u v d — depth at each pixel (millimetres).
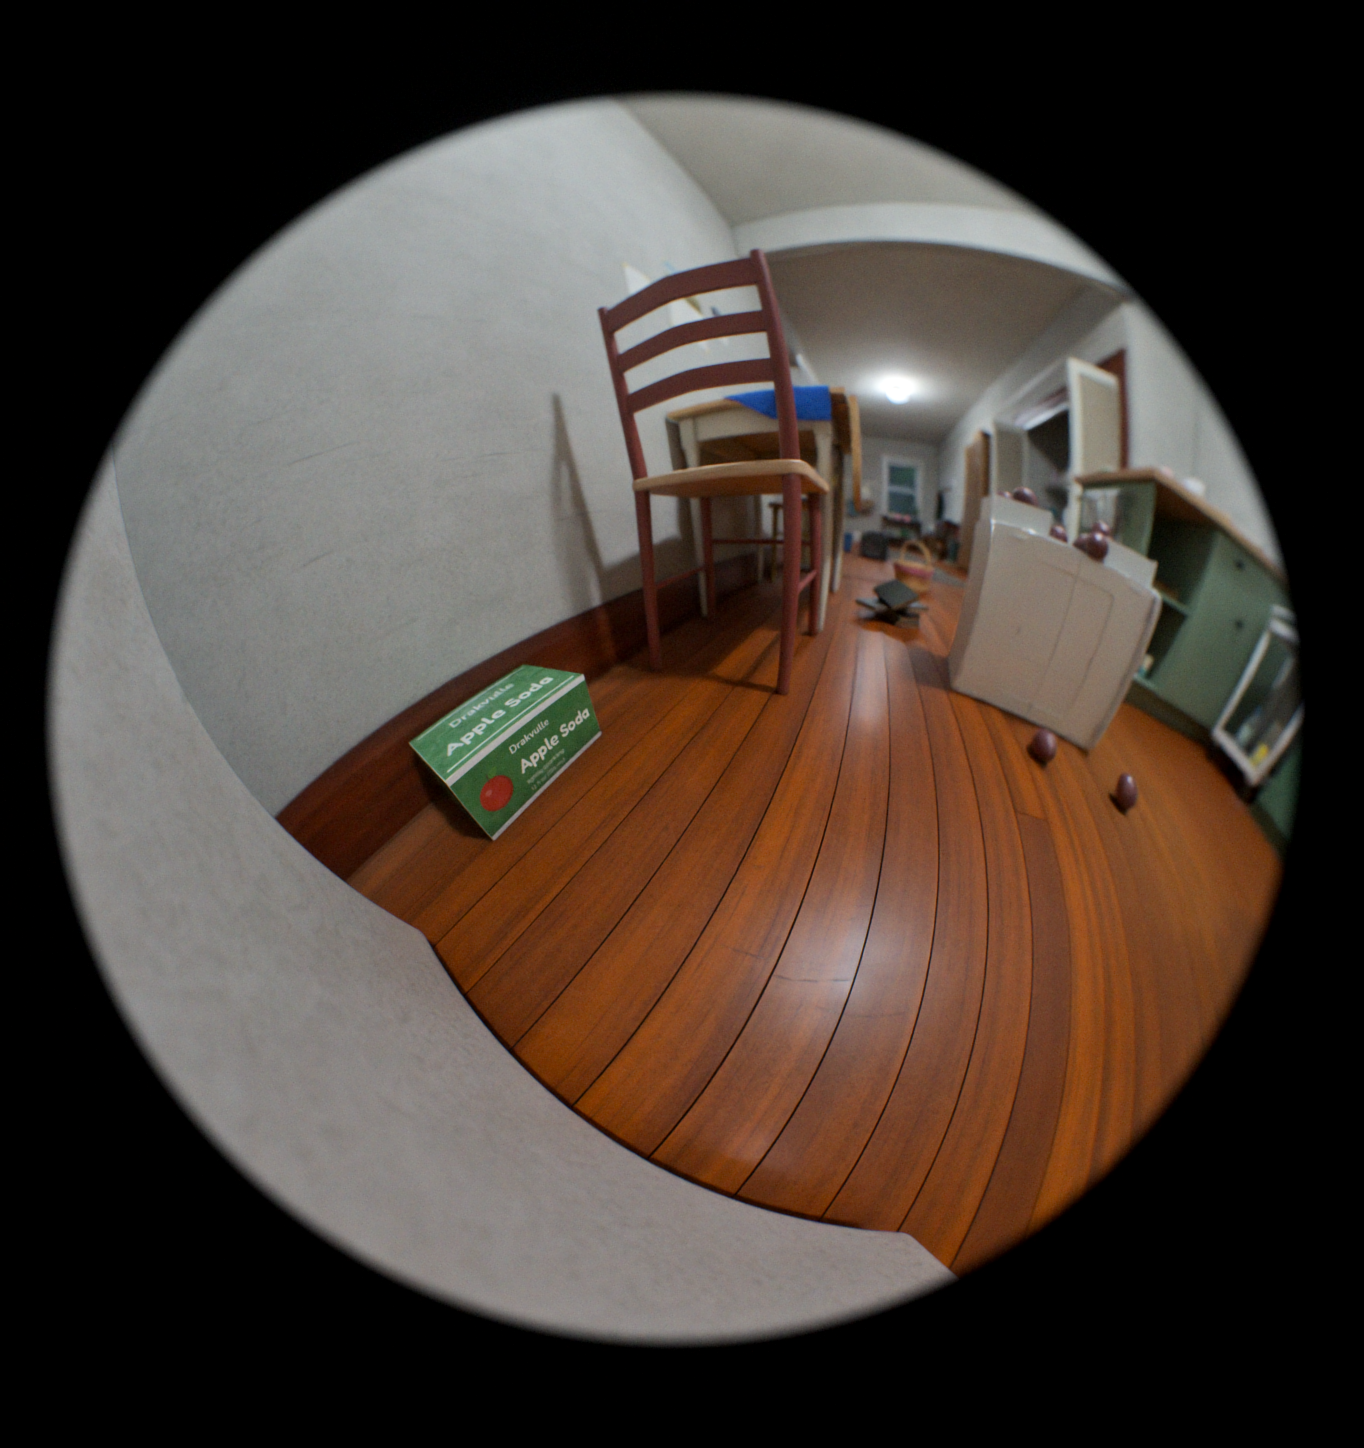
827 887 279
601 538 647
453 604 413
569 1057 155
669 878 317
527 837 374
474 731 373
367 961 94
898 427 3329
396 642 344
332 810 267
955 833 284
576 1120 83
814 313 985
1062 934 106
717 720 551
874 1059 118
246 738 141
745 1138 84
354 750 305
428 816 407
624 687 691
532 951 246
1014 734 392
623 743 525
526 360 283
